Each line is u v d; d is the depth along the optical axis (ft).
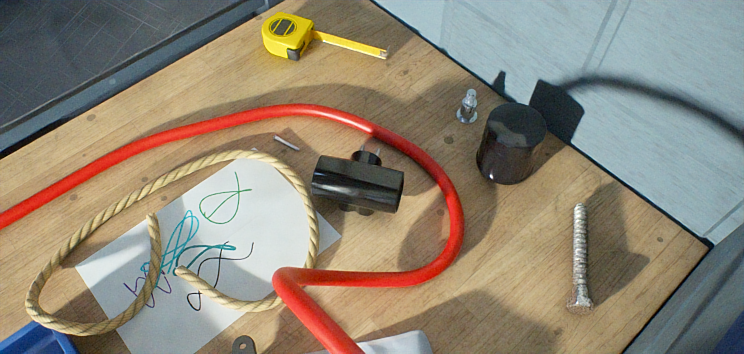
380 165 2.024
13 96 2.367
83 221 2.028
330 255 1.944
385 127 2.256
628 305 1.835
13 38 2.564
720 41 1.499
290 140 2.224
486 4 2.111
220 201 2.068
